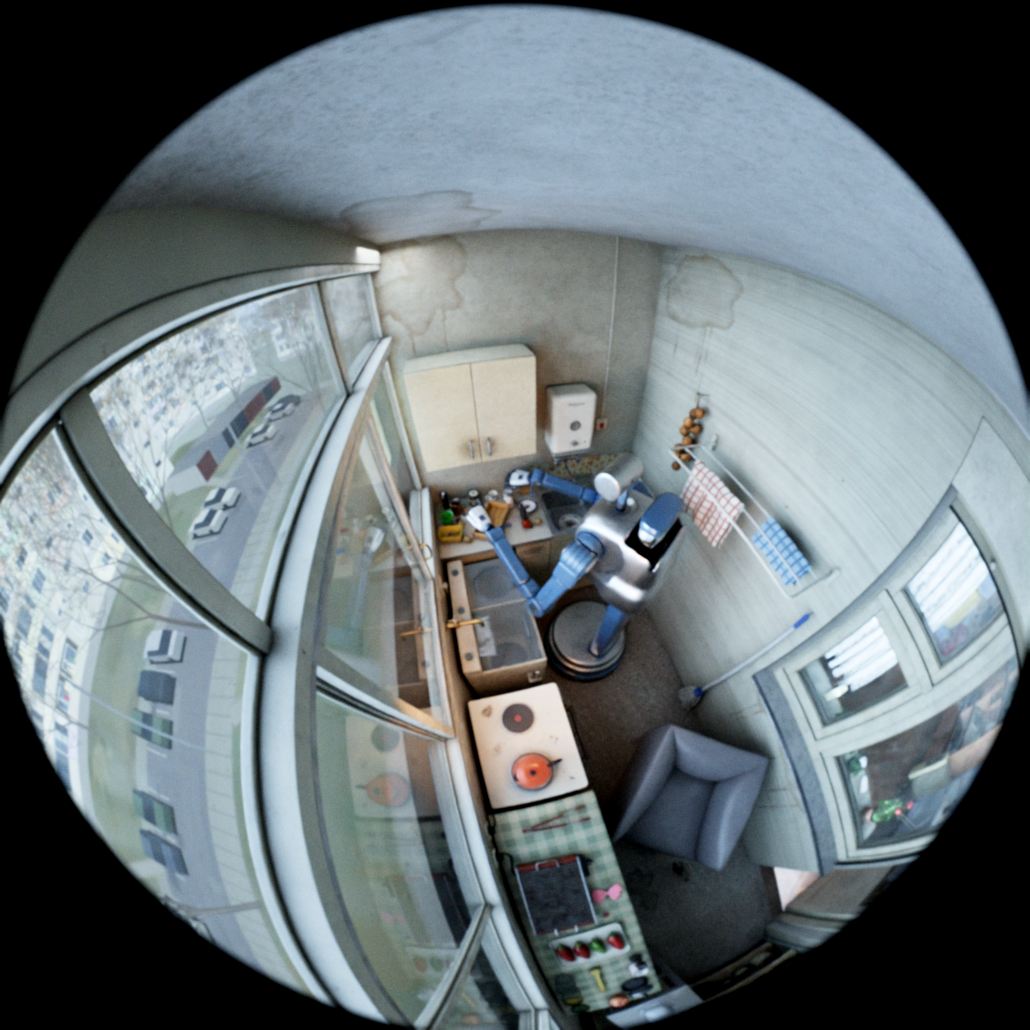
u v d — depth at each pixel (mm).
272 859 121
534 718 1251
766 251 531
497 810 1090
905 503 484
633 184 307
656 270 1334
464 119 117
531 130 148
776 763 1009
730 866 905
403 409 1681
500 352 1440
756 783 938
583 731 1869
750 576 1326
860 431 623
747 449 1217
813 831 527
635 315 1539
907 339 308
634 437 2221
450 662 1364
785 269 649
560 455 1963
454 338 1464
